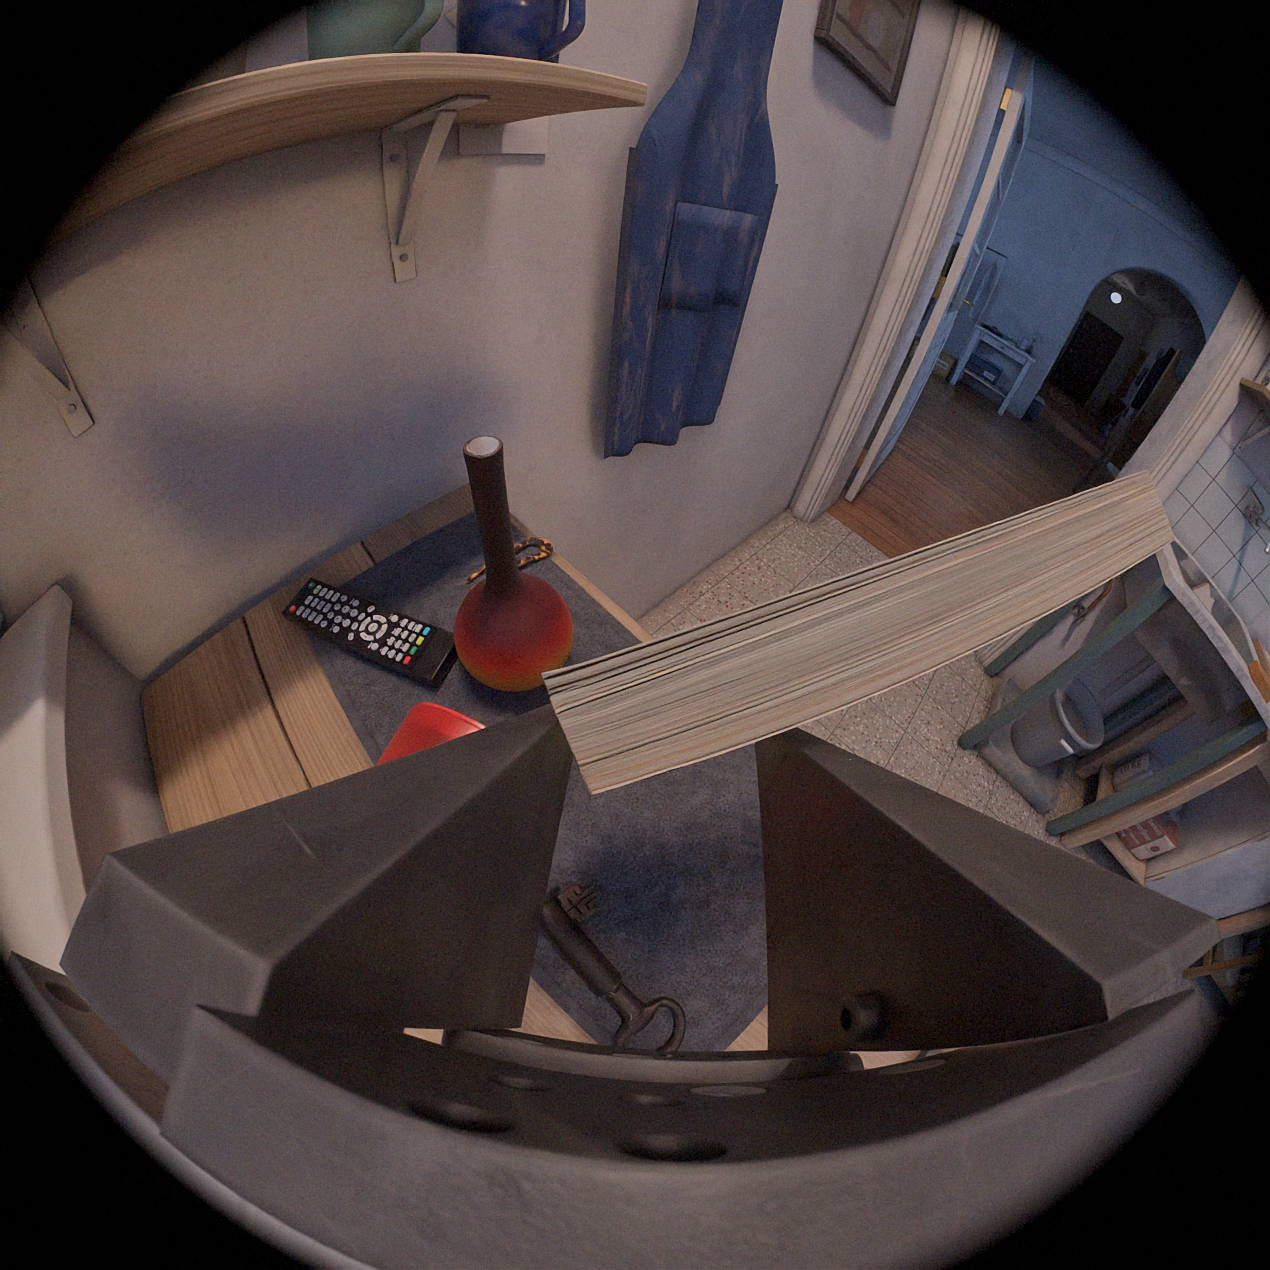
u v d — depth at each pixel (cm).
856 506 191.0
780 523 174.8
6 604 15.6
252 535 38.3
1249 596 50.5
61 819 11.6
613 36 20.8
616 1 16.7
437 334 40.1
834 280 85.1
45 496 16.4
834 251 76.2
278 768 30.8
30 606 18.3
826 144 48.6
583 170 34.6
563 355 54.6
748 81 29.0
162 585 31.6
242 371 27.2
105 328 14.3
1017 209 221.9
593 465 76.0
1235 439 40.9
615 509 90.4
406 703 35.7
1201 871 57.8
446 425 49.6
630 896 29.1
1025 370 301.0
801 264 72.8
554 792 8.8
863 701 130.2
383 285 31.8
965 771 118.2
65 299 9.7
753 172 42.5
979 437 288.3
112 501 22.8
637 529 102.4
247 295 22.9
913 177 69.9
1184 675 57.8
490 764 5.5
